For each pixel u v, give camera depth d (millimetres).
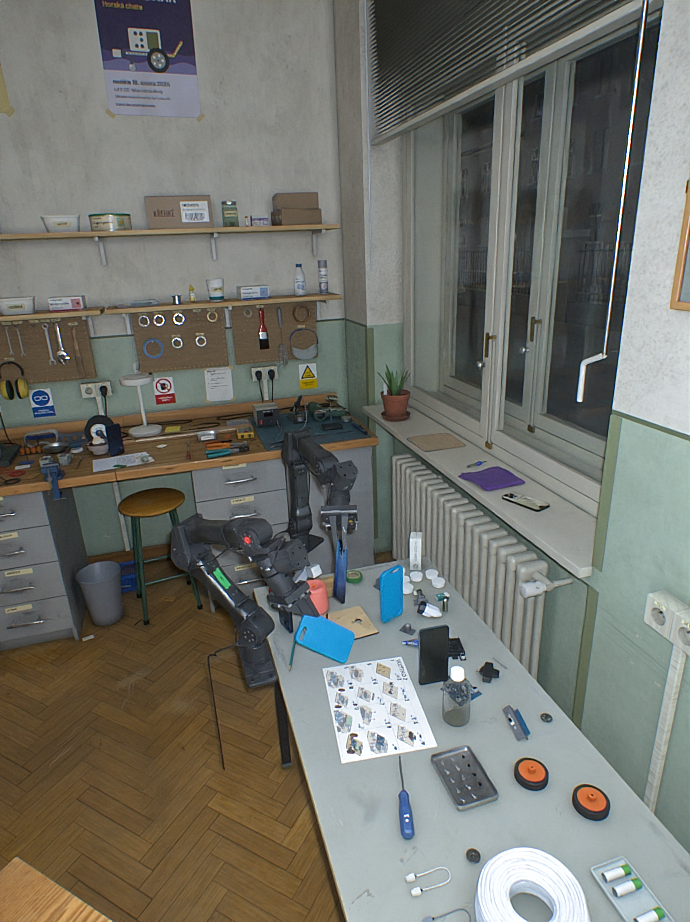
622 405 1339
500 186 2028
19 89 2583
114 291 2958
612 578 1453
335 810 1109
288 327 3253
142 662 2620
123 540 3398
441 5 1943
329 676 1455
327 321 3331
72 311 2745
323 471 1669
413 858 1016
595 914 921
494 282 2138
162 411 3200
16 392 2891
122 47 2642
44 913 705
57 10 2534
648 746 1411
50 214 2770
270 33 2793
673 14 1078
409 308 2936
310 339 3312
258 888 1671
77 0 2542
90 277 2906
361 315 3057
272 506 2841
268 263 3133
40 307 2884
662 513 1268
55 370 2975
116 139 2750
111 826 1871
